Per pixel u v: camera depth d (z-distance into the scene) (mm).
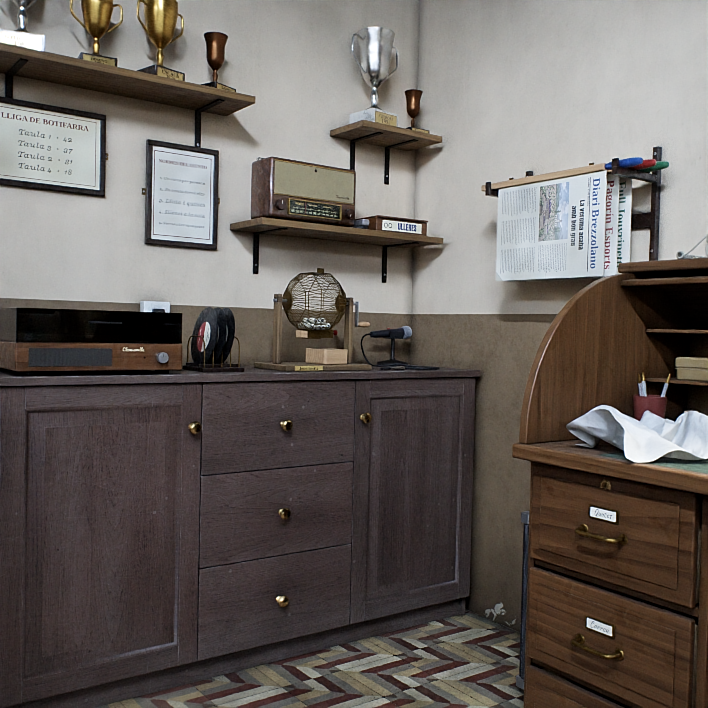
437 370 2691
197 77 2576
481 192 2822
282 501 2345
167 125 2523
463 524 2775
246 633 2291
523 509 2659
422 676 2311
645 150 2292
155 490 2118
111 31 2410
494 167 2772
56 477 1967
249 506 2282
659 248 2254
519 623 2672
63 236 2350
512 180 2457
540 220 2378
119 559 2067
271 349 2772
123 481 2066
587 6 2457
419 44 3097
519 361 2676
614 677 1520
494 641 2586
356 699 2158
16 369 1893
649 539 1461
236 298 2686
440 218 2996
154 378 2091
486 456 2798
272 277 2764
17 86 2262
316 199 2629
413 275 3121
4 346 1979
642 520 1473
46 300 2329
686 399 2010
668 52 2234
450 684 2263
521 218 2438
